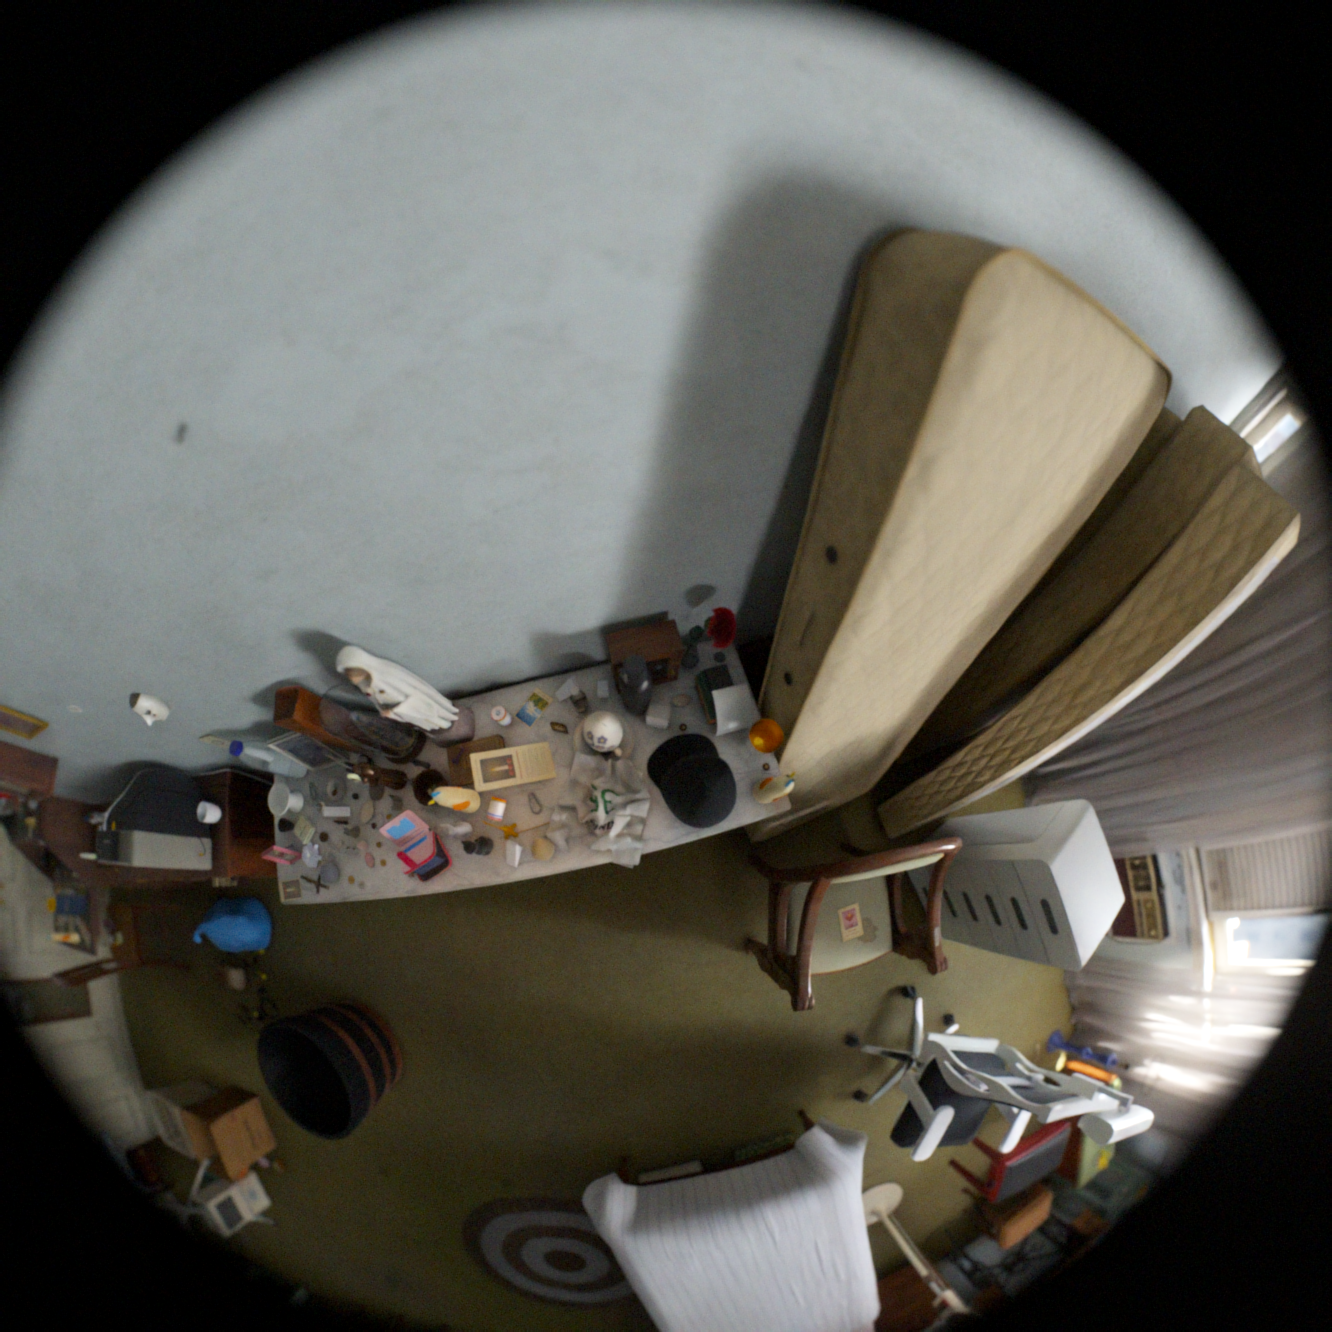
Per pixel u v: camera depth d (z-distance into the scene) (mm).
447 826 806
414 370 291
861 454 399
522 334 297
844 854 1613
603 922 1506
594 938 1477
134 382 118
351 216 125
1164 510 378
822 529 546
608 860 883
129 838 523
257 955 1264
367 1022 1151
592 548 659
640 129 122
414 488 432
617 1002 1366
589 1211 686
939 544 447
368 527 457
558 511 557
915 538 427
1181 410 331
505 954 1431
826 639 639
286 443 291
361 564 513
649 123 117
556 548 634
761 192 183
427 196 138
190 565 343
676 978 1412
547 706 1024
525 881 1563
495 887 1546
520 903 1525
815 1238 491
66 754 459
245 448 266
